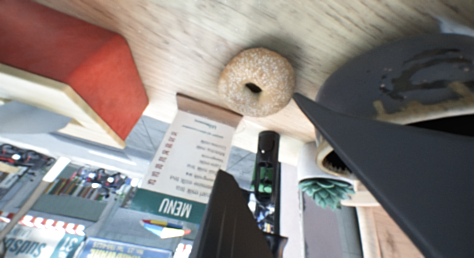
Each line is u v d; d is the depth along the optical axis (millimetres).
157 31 146
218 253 66
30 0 142
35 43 122
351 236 826
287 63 133
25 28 126
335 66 140
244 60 133
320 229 784
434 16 99
